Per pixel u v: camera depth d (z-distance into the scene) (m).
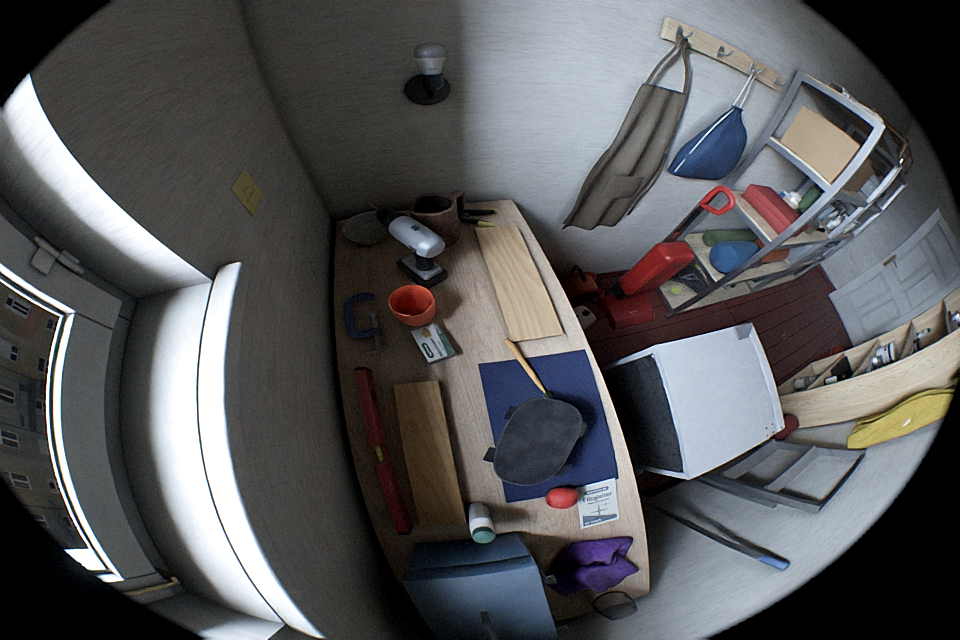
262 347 0.382
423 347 0.620
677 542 0.455
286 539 0.203
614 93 0.557
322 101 0.501
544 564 0.346
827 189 0.455
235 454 0.196
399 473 0.495
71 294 0.148
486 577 0.235
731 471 0.669
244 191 0.387
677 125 0.658
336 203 0.847
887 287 0.839
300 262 0.599
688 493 0.825
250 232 0.405
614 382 0.904
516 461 0.452
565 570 0.315
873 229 0.957
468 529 0.417
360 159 0.703
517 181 0.888
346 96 0.504
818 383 0.873
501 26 0.363
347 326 0.670
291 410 0.399
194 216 0.268
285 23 0.264
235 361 0.260
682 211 1.165
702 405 0.580
